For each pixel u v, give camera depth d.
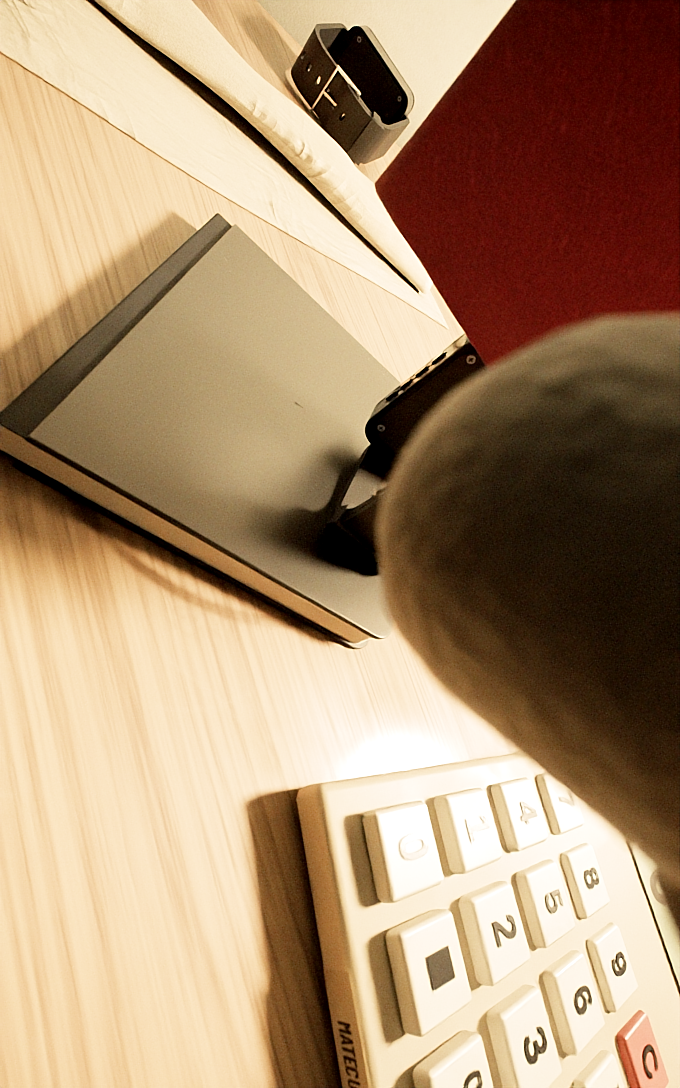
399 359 0.263
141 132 0.184
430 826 0.128
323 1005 0.111
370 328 0.254
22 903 0.084
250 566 0.129
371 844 0.117
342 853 0.115
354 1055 0.102
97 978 0.087
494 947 0.127
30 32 0.163
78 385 0.114
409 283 0.313
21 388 0.117
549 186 0.093
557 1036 0.137
